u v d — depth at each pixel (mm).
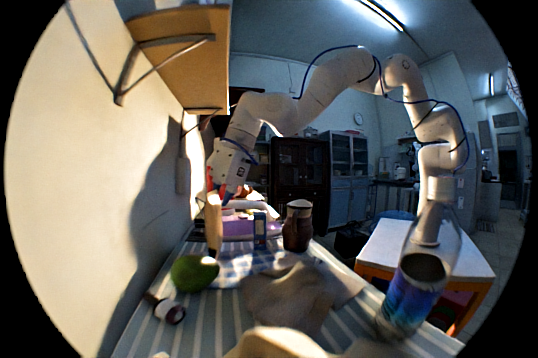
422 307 57
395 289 95
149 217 265
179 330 108
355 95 2897
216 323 138
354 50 251
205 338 107
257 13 1394
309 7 1230
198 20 140
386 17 962
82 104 78
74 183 78
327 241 1962
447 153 222
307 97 365
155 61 207
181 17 124
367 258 297
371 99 3041
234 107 1062
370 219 2525
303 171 2065
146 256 220
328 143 2235
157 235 289
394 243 333
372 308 140
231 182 326
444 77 1180
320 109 354
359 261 302
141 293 160
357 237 1443
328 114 2695
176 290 190
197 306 165
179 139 478
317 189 2119
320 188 2132
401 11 763
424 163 301
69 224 62
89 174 105
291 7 1267
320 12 1287
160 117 314
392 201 2305
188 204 591
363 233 1152
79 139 84
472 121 863
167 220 362
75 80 55
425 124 258
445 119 194
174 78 286
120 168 175
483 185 987
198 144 788
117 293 102
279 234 546
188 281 179
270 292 194
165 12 106
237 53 2256
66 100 52
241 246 406
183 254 322
